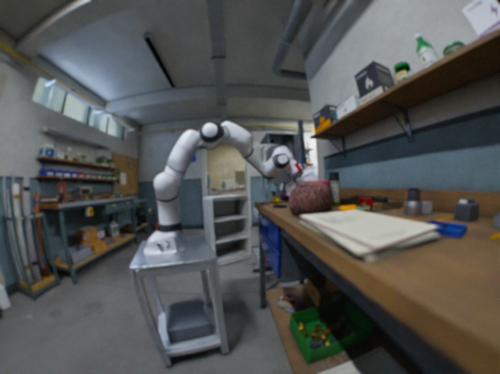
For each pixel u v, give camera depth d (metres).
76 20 0.520
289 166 0.933
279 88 2.637
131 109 2.451
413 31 0.312
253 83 2.544
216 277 0.715
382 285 0.142
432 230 0.204
